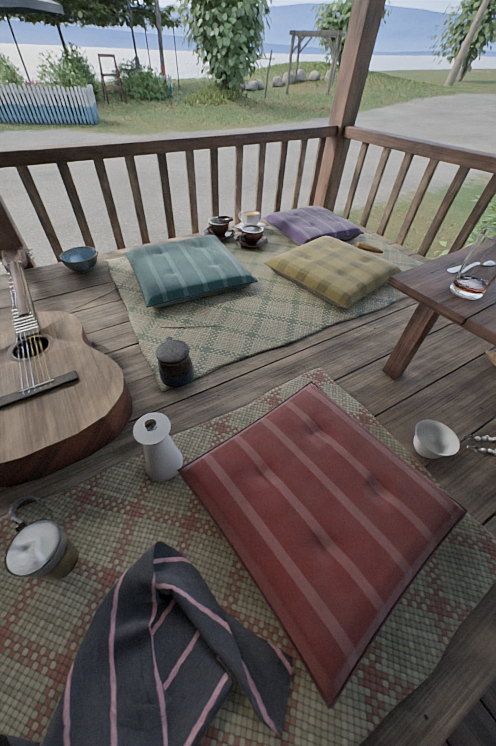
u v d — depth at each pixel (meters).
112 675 0.424
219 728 0.401
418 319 0.707
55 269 1.219
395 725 0.408
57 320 0.844
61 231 2.465
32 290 1.109
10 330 0.810
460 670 0.446
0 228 1.110
